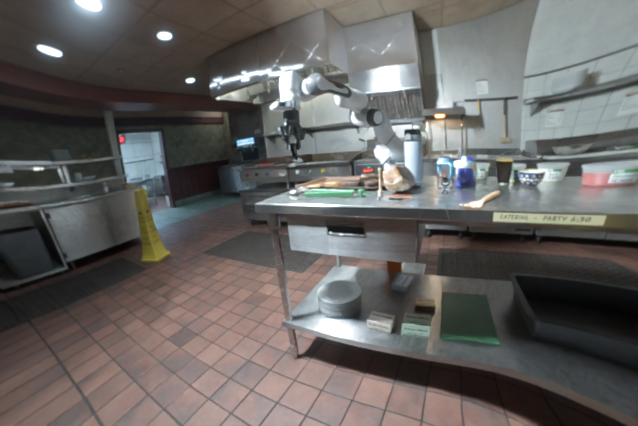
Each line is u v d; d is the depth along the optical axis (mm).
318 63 2423
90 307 1843
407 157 1056
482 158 2242
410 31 2355
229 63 2957
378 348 994
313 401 1010
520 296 927
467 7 2237
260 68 2765
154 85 3702
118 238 3149
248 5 2010
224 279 2307
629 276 1570
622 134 1885
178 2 1811
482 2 2181
